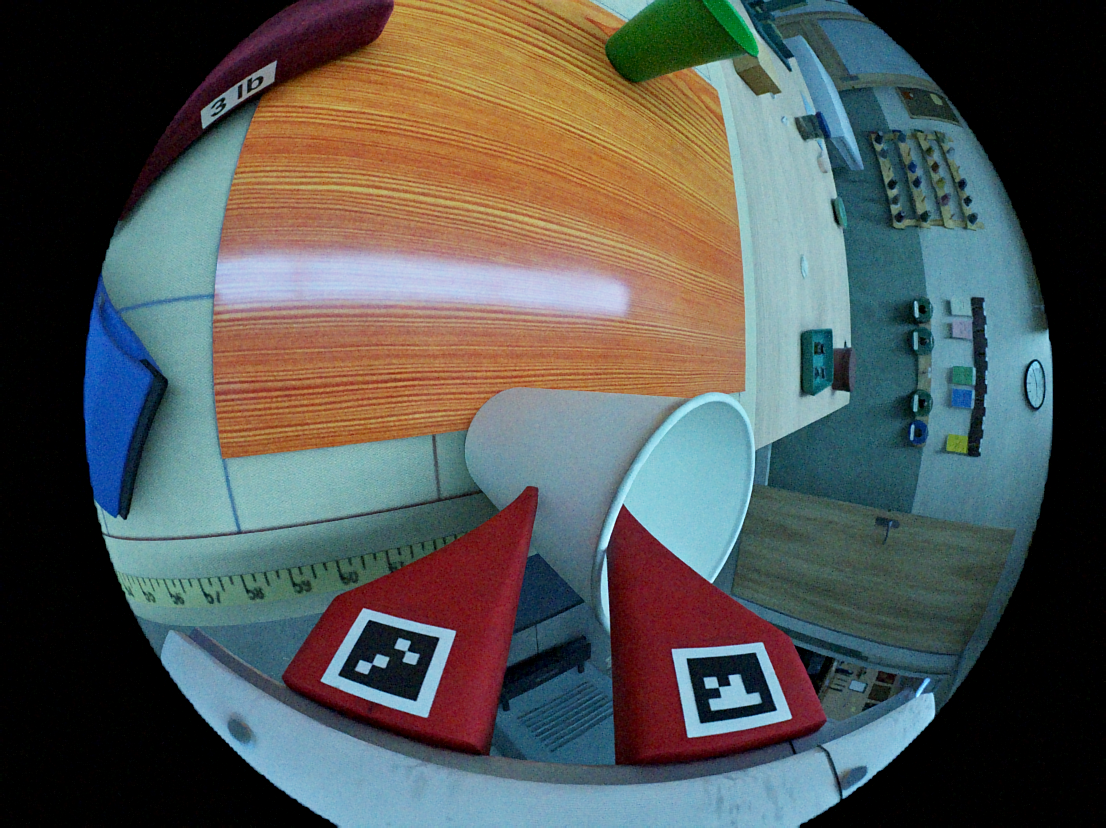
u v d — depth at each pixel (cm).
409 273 16.0
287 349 12.9
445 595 6.4
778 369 48.5
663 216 26.8
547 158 19.9
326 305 13.8
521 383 20.3
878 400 176.5
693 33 16.3
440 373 17.4
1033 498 72.6
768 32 53.6
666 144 26.8
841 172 170.8
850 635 172.5
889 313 165.7
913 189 132.5
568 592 142.5
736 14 16.7
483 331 18.6
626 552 8.6
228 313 11.0
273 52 6.7
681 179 28.2
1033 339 77.7
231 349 11.3
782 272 48.8
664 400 12.0
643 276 25.7
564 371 22.0
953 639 102.9
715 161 31.9
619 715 5.0
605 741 95.4
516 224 19.2
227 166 9.7
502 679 5.9
